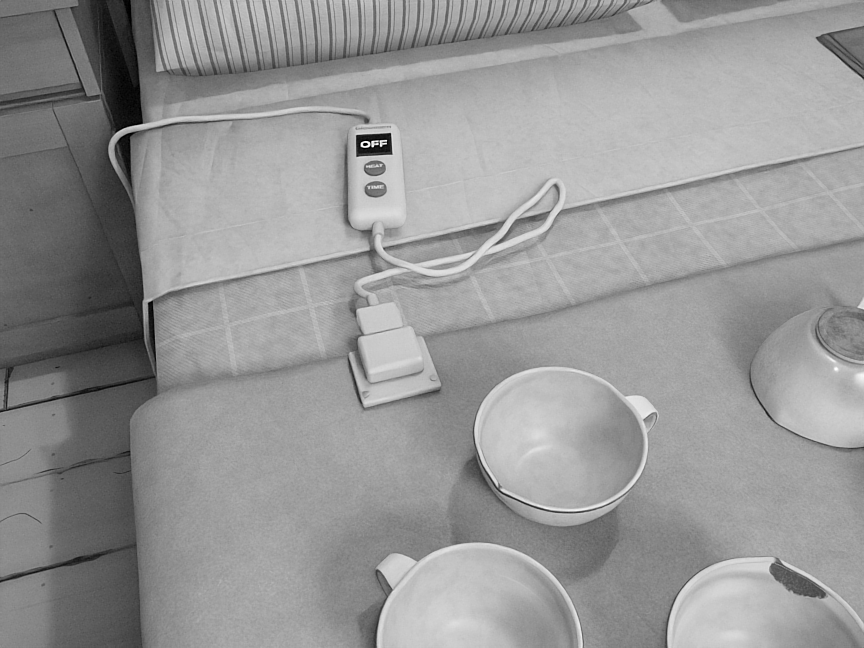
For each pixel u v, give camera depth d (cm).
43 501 125.8
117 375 141.4
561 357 65.2
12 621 113.7
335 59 96.4
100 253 125.6
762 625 49.3
